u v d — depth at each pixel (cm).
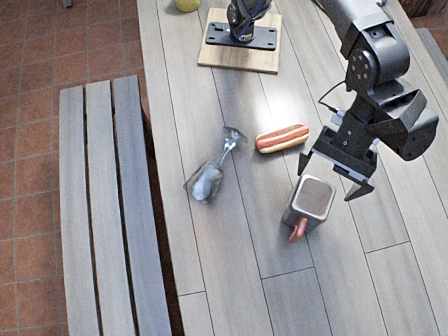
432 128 41.4
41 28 191.8
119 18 193.4
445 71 125.7
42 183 155.3
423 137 41.9
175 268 69.6
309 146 79.8
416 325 64.9
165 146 79.7
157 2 97.2
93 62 181.3
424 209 74.1
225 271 69.4
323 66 88.5
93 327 91.9
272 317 66.0
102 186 107.6
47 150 161.7
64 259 98.9
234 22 79.9
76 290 95.6
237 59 87.6
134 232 102.3
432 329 64.5
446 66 126.7
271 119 82.4
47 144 162.9
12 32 191.3
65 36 188.9
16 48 186.4
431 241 71.4
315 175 77.2
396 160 78.6
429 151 79.6
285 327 65.3
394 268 69.4
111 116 117.1
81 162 110.7
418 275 68.7
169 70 87.7
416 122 40.4
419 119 40.7
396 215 73.7
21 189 154.1
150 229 102.7
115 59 181.9
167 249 144.8
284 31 92.9
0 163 159.1
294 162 78.3
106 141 113.5
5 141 163.6
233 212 74.0
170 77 86.9
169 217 73.5
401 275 68.8
